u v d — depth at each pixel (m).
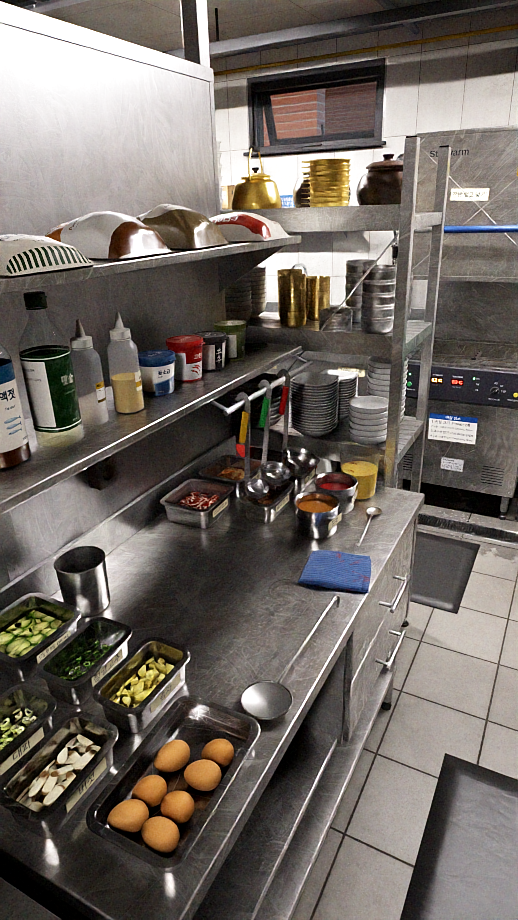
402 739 1.961
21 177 1.116
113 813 0.817
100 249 1.039
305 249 3.946
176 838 0.787
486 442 3.115
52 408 1.021
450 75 3.196
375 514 1.641
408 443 1.935
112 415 1.217
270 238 1.412
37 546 1.308
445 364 3.079
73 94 1.192
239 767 0.878
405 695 2.135
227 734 0.974
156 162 1.446
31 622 1.217
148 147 1.412
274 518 1.631
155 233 1.104
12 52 1.057
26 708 1.000
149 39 3.535
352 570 1.386
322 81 3.512
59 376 1.008
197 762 0.881
